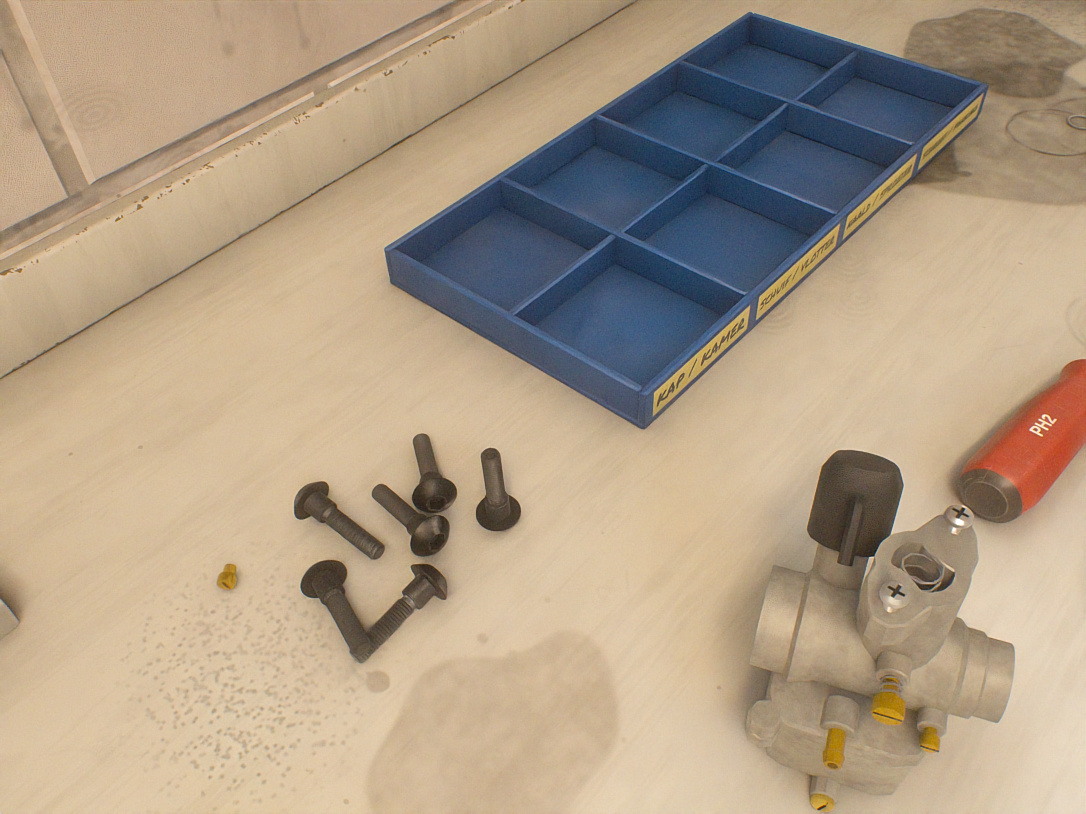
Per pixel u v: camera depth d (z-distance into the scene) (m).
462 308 0.492
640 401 0.435
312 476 0.436
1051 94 0.631
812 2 0.740
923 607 0.269
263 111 0.560
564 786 0.336
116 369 0.489
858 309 0.499
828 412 0.451
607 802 0.331
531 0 0.659
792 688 0.315
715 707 0.353
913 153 0.554
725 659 0.366
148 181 0.522
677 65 0.637
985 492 0.391
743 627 0.375
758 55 0.679
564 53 0.701
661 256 0.498
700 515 0.413
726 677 0.361
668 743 0.345
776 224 0.545
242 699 0.363
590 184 0.579
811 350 0.480
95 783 0.343
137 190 0.509
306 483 0.433
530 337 0.465
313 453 0.445
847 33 0.704
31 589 0.400
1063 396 0.418
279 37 0.541
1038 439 0.398
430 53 0.609
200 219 0.533
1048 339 0.479
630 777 0.337
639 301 0.504
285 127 0.550
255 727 0.355
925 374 0.465
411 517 0.403
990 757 0.337
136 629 0.385
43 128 0.469
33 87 0.457
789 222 0.540
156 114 0.505
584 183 0.580
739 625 0.376
